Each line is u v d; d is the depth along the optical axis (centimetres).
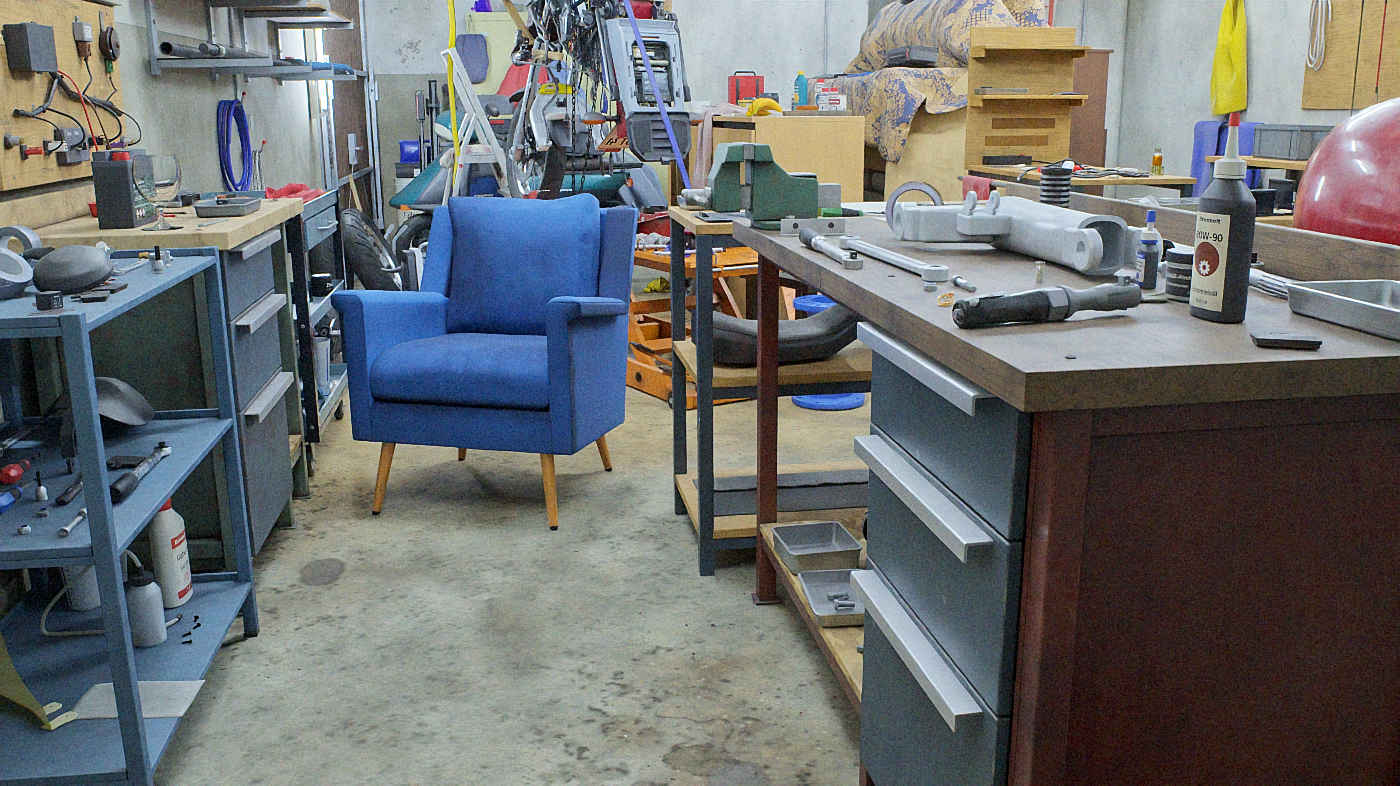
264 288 287.6
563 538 308.7
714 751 206.2
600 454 363.3
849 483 313.5
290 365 331.8
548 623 258.0
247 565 247.8
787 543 247.6
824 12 921.0
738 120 592.4
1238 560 125.3
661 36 465.0
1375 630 130.6
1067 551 117.0
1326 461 124.1
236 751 206.4
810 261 186.6
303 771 200.2
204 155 408.7
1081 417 113.6
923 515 137.9
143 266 217.9
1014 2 627.7
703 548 281.4
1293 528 125.5
